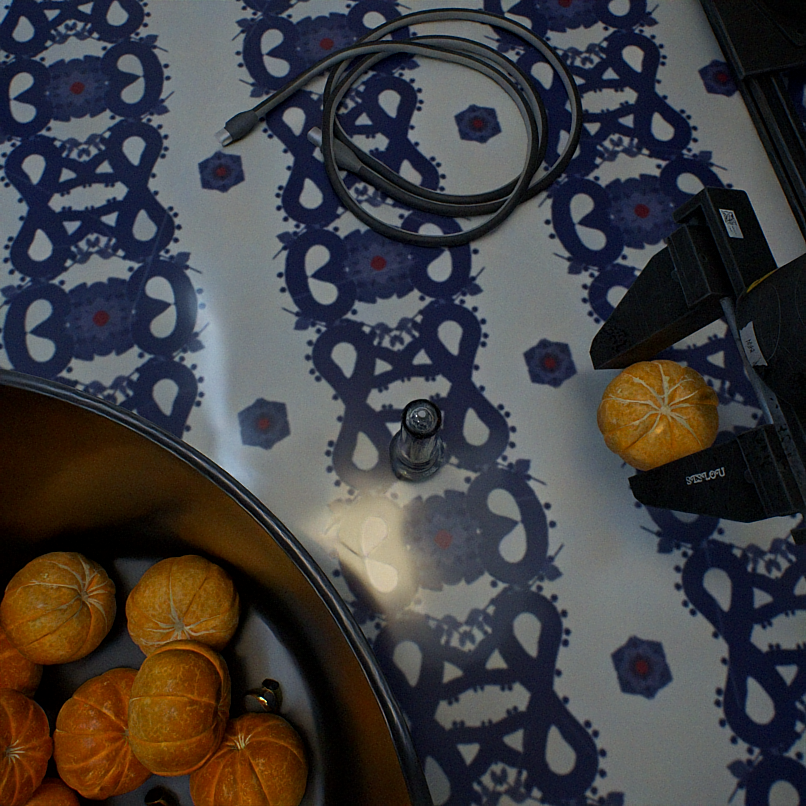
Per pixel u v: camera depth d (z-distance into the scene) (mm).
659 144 503
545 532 422
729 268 293
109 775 336
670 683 397
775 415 278
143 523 356
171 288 469
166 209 487
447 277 472
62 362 454
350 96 515
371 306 466
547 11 539
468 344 458
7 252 477
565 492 429
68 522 360
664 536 421
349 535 421
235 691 391
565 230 483
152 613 357
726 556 418
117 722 343
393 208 487
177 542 384
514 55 526
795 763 385
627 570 416
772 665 400
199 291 469
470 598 411
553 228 483
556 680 398
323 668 363
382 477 432
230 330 460
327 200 489
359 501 427
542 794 381
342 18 536
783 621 407
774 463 271
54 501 329
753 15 505
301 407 445
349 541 420
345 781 368
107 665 395
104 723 339
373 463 434
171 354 455
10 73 521
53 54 526
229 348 457
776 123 485
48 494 319
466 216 486
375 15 537
